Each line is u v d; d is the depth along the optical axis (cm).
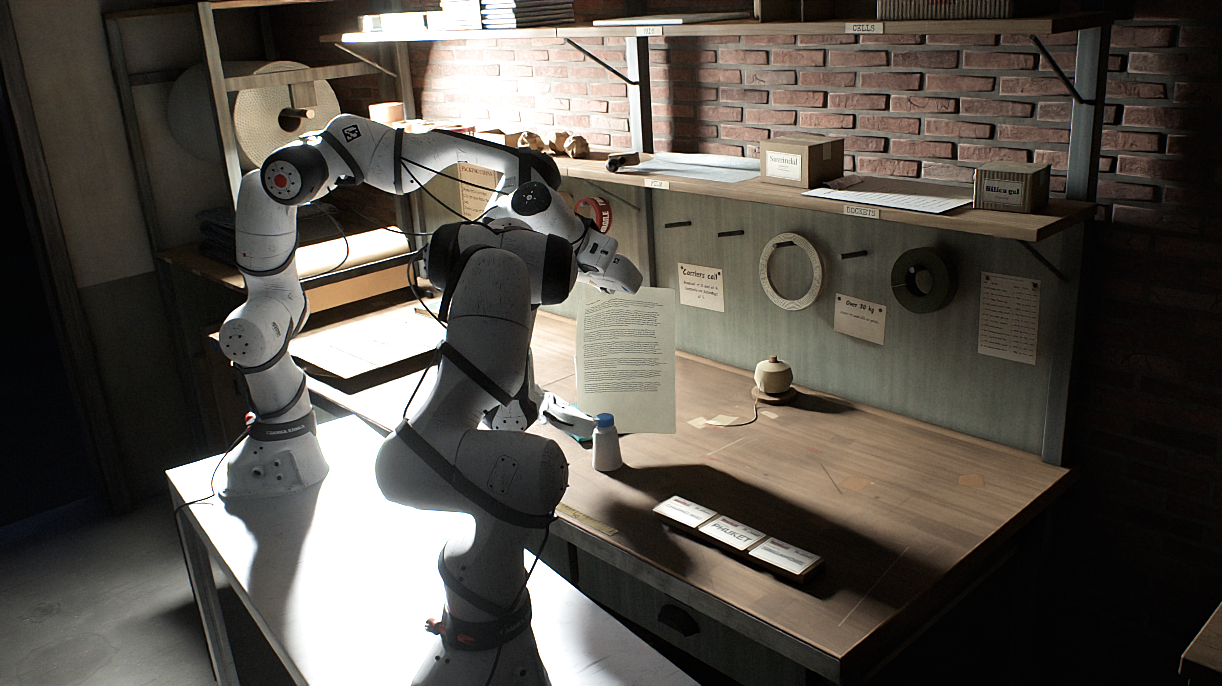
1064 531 200.5
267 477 198.4
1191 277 169.4
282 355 190.1
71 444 454.9
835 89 212.0
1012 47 181.5
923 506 179.9
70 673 293.1
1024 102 182.7
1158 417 180.2
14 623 319.5
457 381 126.6
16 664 298.5
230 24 384.2
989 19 153.5
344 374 252.2
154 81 364.3
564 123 279.6
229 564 173.8
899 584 157.5
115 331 378.7
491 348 127.7
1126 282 177.8
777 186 200.3
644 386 203.2
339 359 263.0
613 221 269.2
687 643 172.1
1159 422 180.5
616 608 185.2
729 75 231.8
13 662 299.5
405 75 323.5
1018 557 199.6
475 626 129.6
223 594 329.5
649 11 244.7
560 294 142.5
